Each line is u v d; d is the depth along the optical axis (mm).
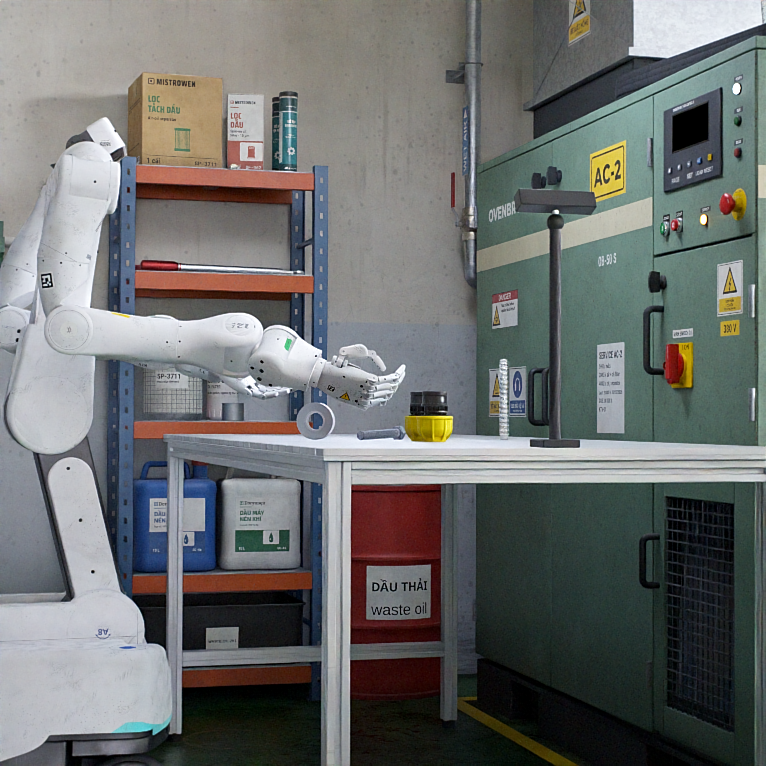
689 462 2441
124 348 2808
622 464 2411
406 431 2920
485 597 4341
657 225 3310
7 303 3189
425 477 2327
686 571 3267
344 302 4812
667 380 3185
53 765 2750
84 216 2783
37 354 2925
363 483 2301
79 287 2995
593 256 3638
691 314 3154
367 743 3846
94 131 2996
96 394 4610
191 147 4412
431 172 4894
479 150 4726
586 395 3669
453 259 4906
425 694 4466
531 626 3997
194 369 3182
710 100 3072
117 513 4305
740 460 2465
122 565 4288
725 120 3024
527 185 4060
